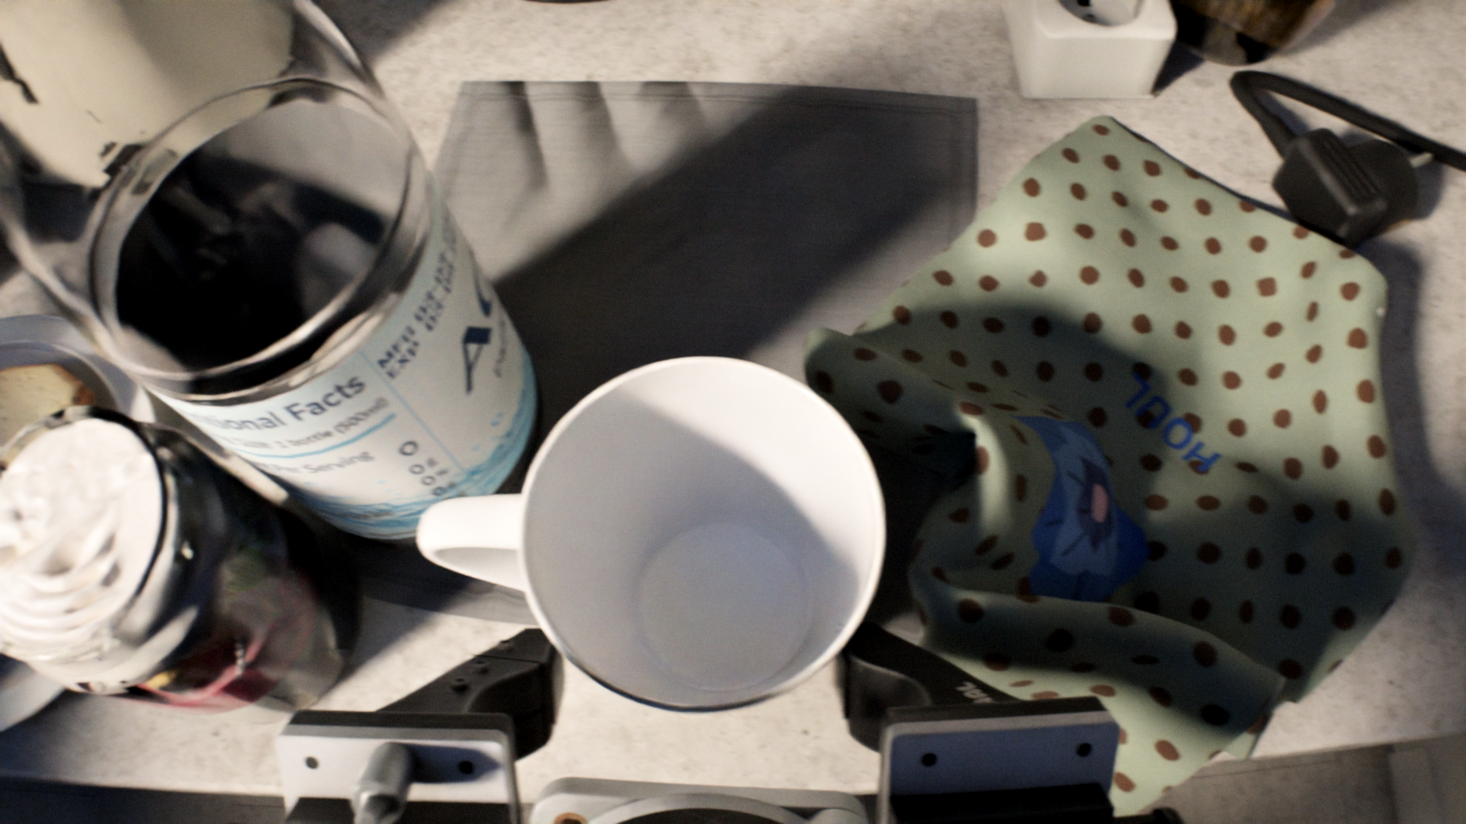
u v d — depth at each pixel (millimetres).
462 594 333
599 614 282
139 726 320
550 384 361
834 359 299
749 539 328
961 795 176
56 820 1118
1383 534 295
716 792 158
